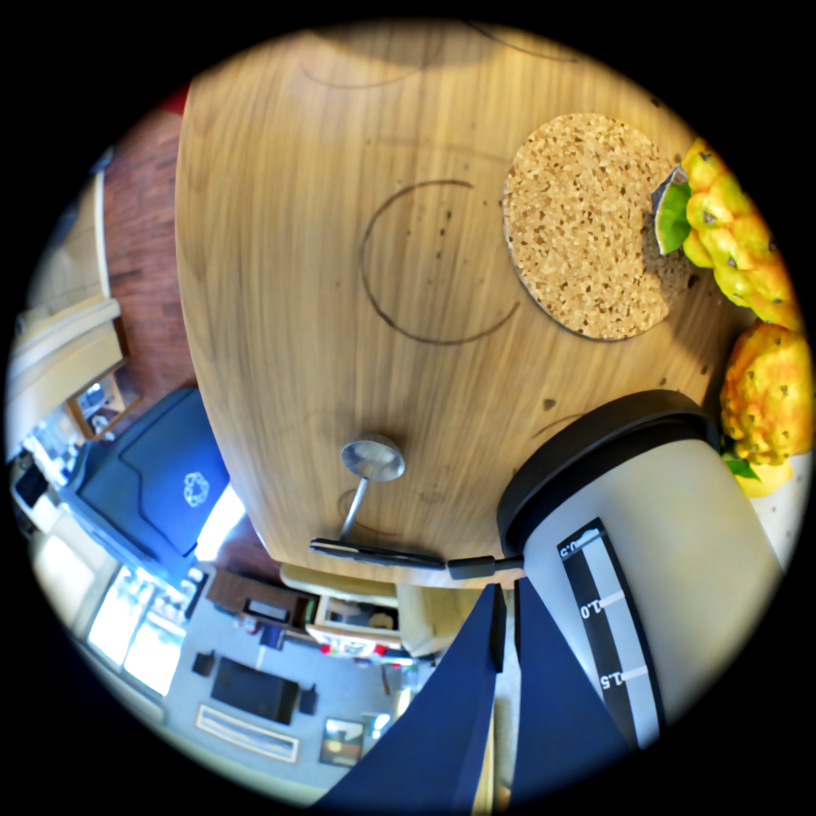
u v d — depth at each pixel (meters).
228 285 0.101
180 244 0.087
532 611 0.063
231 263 0.095
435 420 0.138
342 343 0.117
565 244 0.080
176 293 0.871
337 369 0.125
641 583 0.070
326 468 0.164
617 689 0.051
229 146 0.062
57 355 0.554
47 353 0.487
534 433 0.139
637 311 0.090
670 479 0.085
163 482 0.776
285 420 0.144
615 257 0.079
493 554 0.218
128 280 0.802
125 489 0.620
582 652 0.075
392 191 0.079
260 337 0.116
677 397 0.106
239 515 1.837
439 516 0.186
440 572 0.243
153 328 0.963
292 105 0.055
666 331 0.097
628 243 0.074
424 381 0.126
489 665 0.051
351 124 0.063
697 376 0.107
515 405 0.130
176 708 1.169
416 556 0.206
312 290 0.103
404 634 0.738
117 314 0.877
